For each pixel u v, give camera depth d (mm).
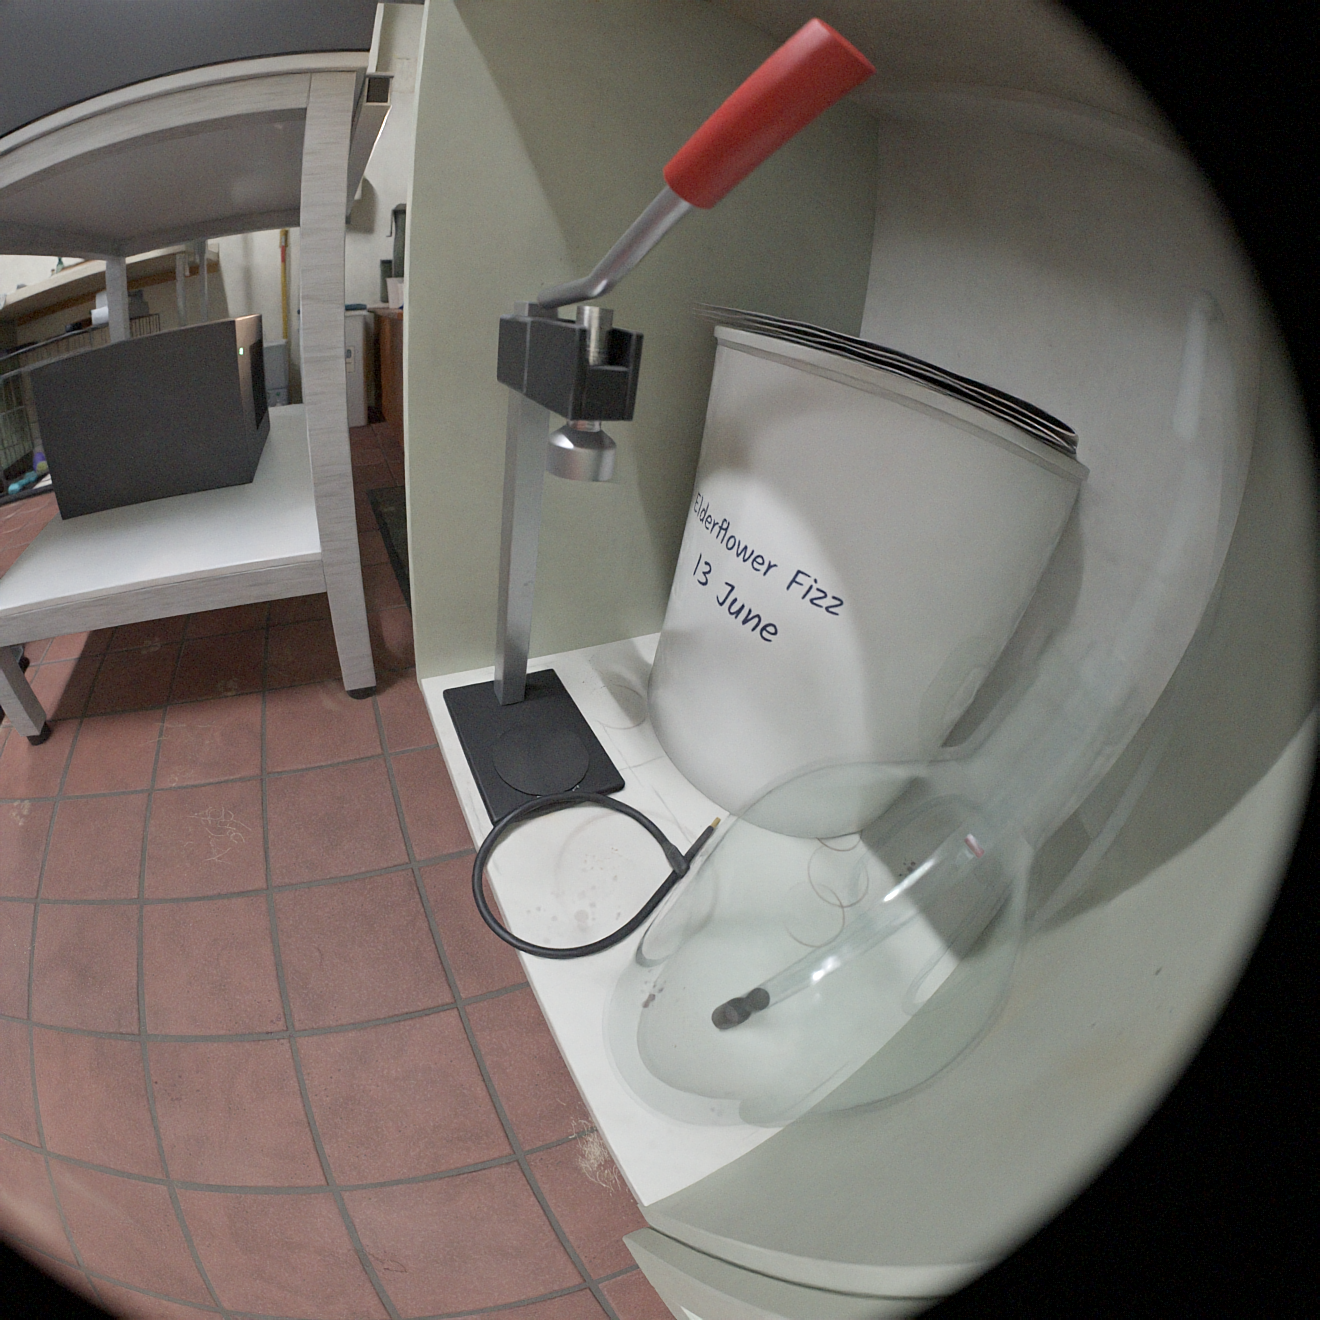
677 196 152
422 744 625
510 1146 248
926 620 241
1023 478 177
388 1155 230
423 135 252
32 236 396
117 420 572
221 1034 294
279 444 886
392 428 1671
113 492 624
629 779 429
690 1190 138
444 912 440
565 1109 279
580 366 234
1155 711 171
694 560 388
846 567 260
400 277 1621
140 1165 144
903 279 383
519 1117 272
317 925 411
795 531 280
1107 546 235
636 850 368
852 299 438
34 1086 155
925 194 302
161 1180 140
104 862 407
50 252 485
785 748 335
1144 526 190
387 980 374
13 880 339
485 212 301
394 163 1581
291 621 815
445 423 388
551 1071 310
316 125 296
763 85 87
